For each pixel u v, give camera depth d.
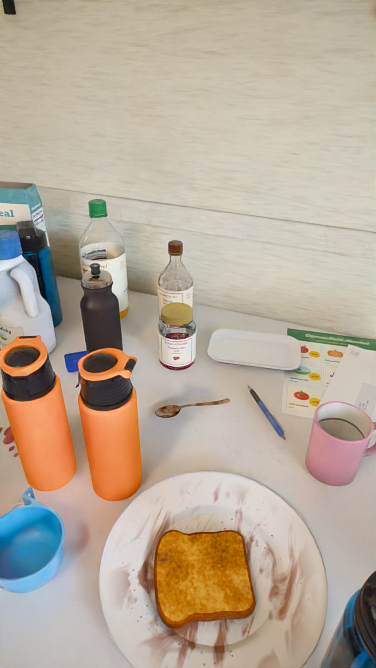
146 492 0.608
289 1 0.726
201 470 0.667
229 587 0.508
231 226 0.953
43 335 0.866
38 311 0.842
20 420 0.549
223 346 0.924
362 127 0.782
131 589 0.509
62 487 0.638
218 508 0.603
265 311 1.049
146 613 0.490
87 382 0.511
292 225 0.904
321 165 0.839
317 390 0.822
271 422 0.742
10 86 0.979
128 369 0.510
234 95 0.829
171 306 0.839
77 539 0.572
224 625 0.487
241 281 1.030
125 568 0.527
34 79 0.951
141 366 0.874
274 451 0.700
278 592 0.515
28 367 0.516
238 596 0.500
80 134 0.980
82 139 0.985
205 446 0.706
